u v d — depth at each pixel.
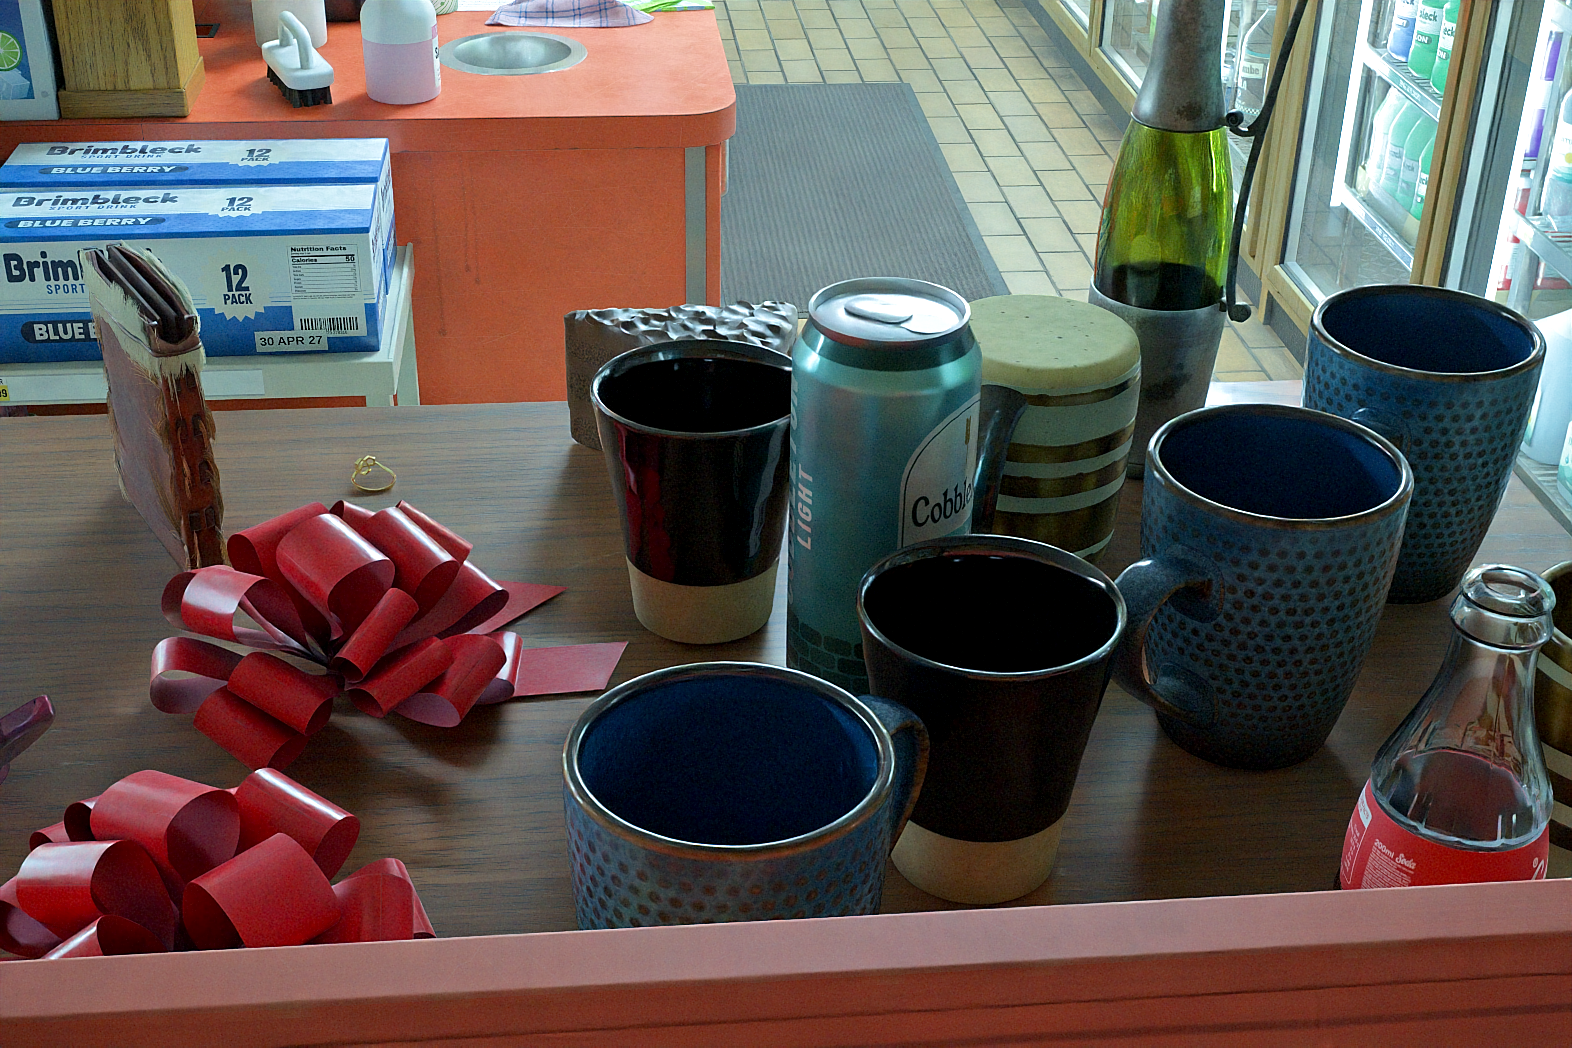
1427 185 3.096
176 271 1.956
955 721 0.605
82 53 2.179
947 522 0.698
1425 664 0.783
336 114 2.237
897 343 0.662
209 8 2.608
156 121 2.206
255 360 2.000
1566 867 0.636
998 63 5.454
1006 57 5.504
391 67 2.243
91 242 1.932
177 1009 0.395
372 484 0.898
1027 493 0.806
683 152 2.300
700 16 2.611
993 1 6.012
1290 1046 0.426
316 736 0.730
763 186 4.566
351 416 0.957
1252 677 0.686
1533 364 0.763
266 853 0.573
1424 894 0.431
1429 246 3.112
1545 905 0.428
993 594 0.668
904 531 0.691
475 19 2.582
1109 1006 0.415
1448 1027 0.428
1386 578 0.681
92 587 0.818
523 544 0.854
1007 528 0.817
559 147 2.262
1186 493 0.668
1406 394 0.759
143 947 0.572
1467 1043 0.431
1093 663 0.601
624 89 2.333
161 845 0.570
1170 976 0.414
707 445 0.724
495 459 0.921
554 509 0.881
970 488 0.706
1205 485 0.732
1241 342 3.861
